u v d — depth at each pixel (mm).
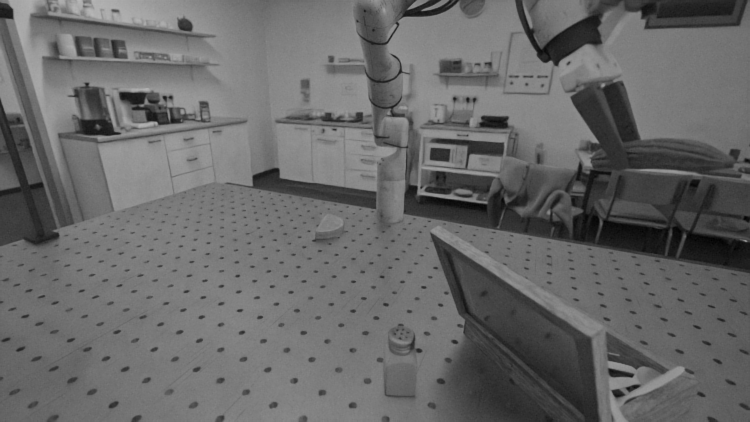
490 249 1000
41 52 2663
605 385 371
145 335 653
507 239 1064
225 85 4287
